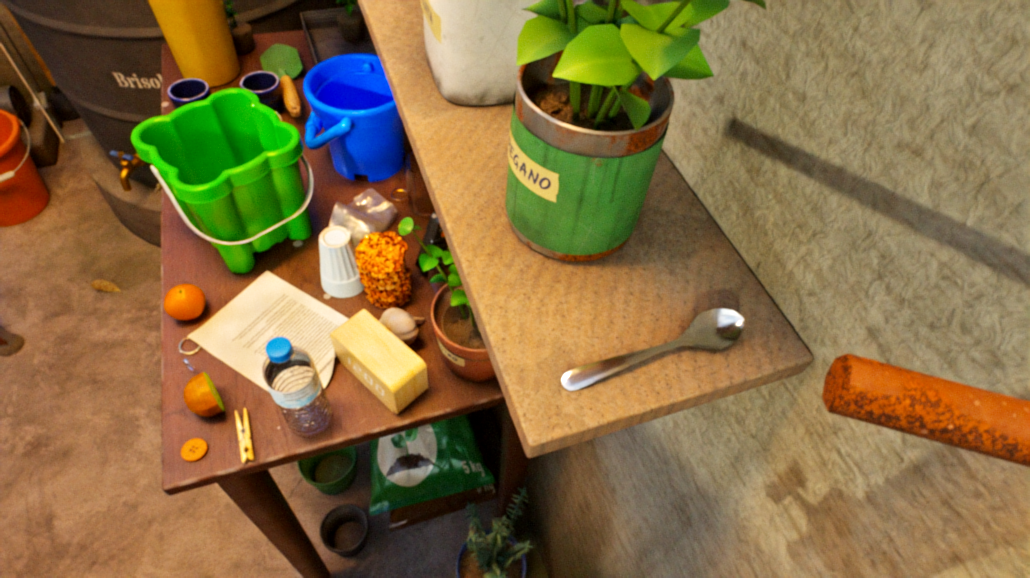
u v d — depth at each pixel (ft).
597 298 1.371
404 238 3.188
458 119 1.728
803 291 1.324
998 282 0.917
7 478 4.784
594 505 3.132
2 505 4.657
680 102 1.605
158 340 5.660
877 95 1.042
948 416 0.465
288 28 5.101
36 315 5.713
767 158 1.338
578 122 1.275
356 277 2.874
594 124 1.222
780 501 1.577
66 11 4.353
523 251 1.439
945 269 0.995
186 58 3.655
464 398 2.646
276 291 2.907
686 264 1.458
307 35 4.028
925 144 0.979
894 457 1.184
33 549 4.488
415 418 2.571
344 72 3.334
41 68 7.288
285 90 3.665
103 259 6.181
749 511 1.731
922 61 0.952
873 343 1.172
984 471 1.007
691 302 1.386
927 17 0.929
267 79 3.692
